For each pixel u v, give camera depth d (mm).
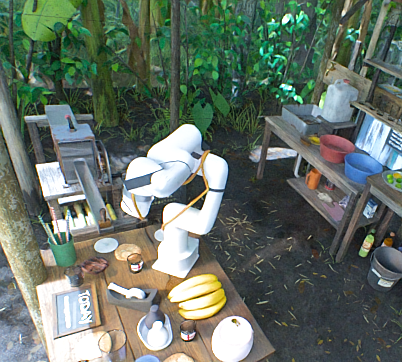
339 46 4475
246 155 3897
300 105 3299
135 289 1081
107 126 3533
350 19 4654
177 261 1202
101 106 3415
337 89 2769
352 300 2507
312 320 2283
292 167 3913
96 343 973
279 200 3327
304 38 5014
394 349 2248
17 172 2231
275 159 3984
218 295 1137
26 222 960
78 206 1842
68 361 926
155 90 4361
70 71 3128
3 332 1778
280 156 4070
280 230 2963
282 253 2737
